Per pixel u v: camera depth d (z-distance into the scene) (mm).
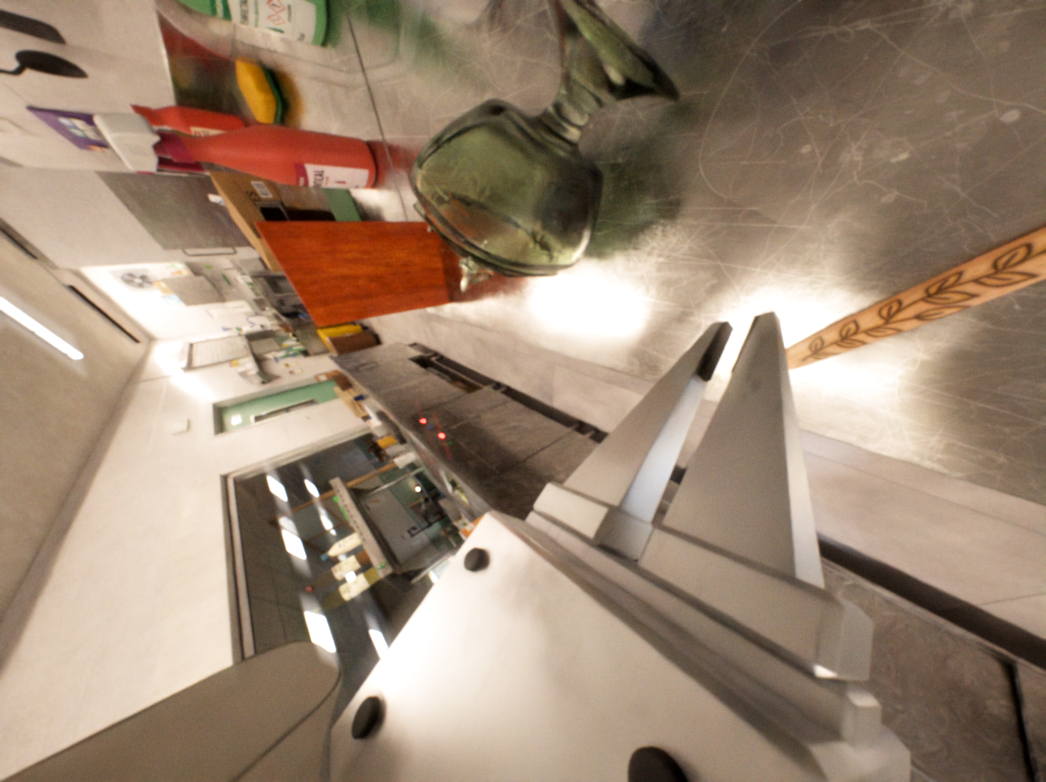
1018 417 146
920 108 121
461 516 4008
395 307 443
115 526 1868
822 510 1072
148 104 823
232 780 56
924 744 661
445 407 1957
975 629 933
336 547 1473
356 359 2763
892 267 148
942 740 665
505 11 207
